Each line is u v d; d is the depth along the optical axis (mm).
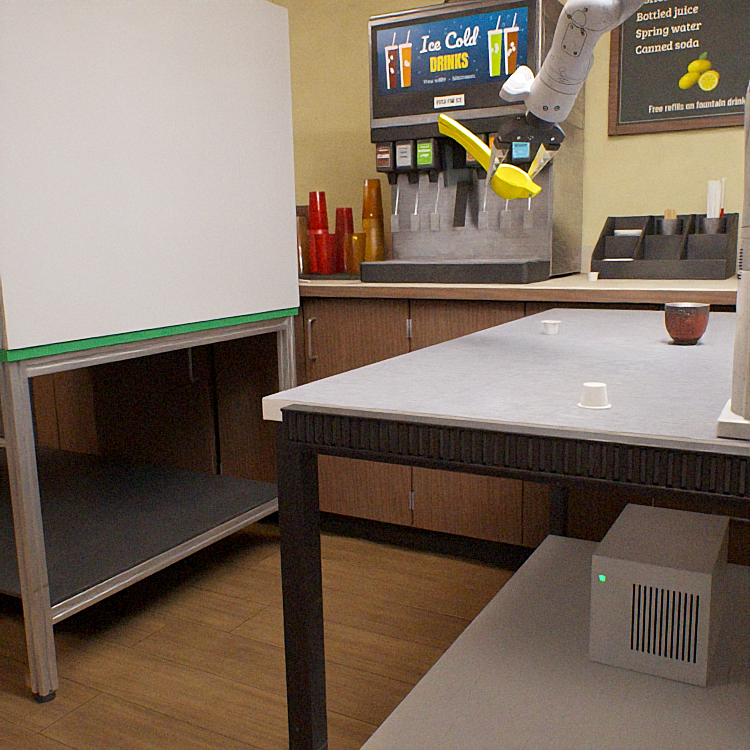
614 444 779
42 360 1777
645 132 2731
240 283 2333
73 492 2656
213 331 2268
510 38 2363
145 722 1770
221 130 2216
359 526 2823
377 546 2747
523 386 1055
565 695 1431
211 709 1813
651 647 1481
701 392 991
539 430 830
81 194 1820
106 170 1877
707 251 2514
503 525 2462
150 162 1996
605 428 820
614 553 1508
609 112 2776
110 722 1773
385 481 2645
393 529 2755
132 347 2008
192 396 3001
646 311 2003
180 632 2174
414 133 2568
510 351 1372
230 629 2184
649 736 1310
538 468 823
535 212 2558
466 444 857
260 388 2837
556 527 2186
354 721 1757
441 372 1177
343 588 2424
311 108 3374
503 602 1798
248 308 2373
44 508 2502
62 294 1793
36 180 1715
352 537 2834
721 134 2638
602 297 2168
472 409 923
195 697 1863
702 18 2605
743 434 762
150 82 1978
